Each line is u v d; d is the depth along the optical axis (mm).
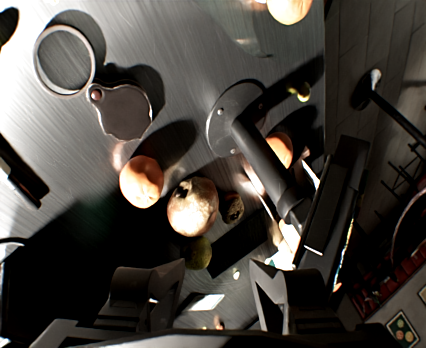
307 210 293
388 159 3257
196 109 371
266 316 149
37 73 245
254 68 374
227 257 675
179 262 174
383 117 2544
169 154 396
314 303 110
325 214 254
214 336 73
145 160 349
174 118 363
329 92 1928
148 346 74
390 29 1816
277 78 404
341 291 5765
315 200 265
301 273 117
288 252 762
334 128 2241
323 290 112
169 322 150
